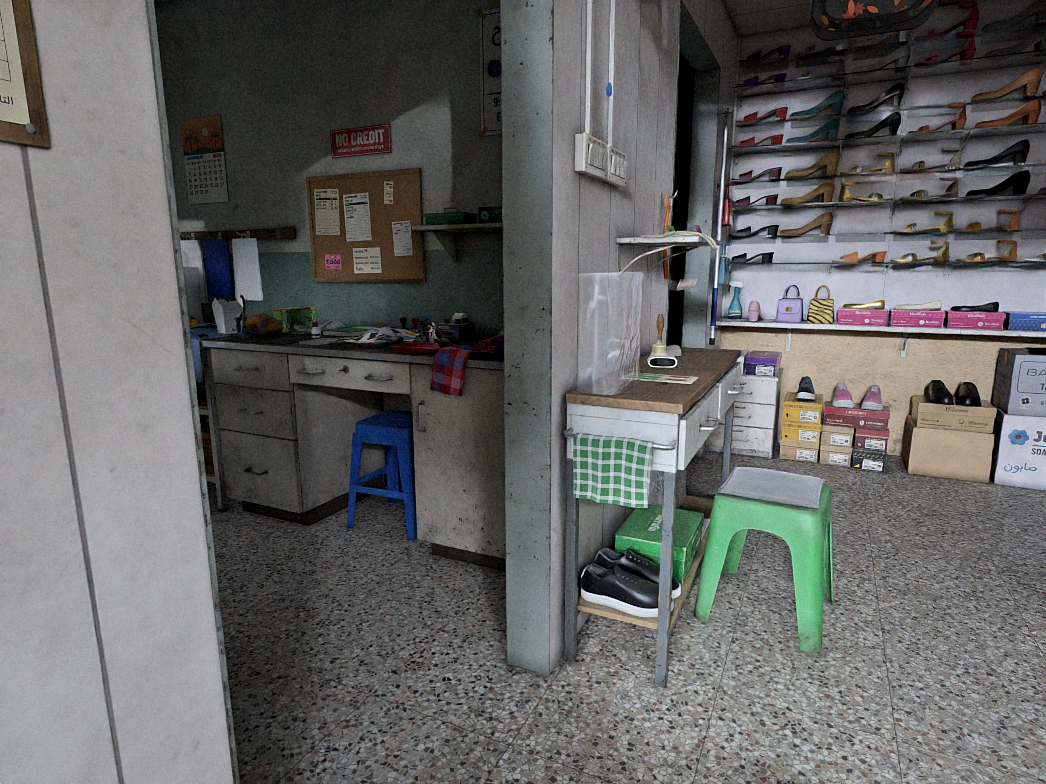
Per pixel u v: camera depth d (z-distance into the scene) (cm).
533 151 142.9
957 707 155.5
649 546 185.7
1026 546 244.1
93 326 56.4
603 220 177.1
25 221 51.0
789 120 353.8
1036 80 297.5
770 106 354.9
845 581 217.6
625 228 196.1
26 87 49.9
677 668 170.9
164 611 65.1
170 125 333.1
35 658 54.5
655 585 169.8
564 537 170.3
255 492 266.8
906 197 317.0
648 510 208.7
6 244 50.0
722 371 199.2
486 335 272.3
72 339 55.0
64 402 54.8
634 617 166.7
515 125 143.6
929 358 345.4
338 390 271.5
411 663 173.4
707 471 334.2
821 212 353.4
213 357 262.8
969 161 316.2
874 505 286.2
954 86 317.5
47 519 54.4
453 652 178.3
